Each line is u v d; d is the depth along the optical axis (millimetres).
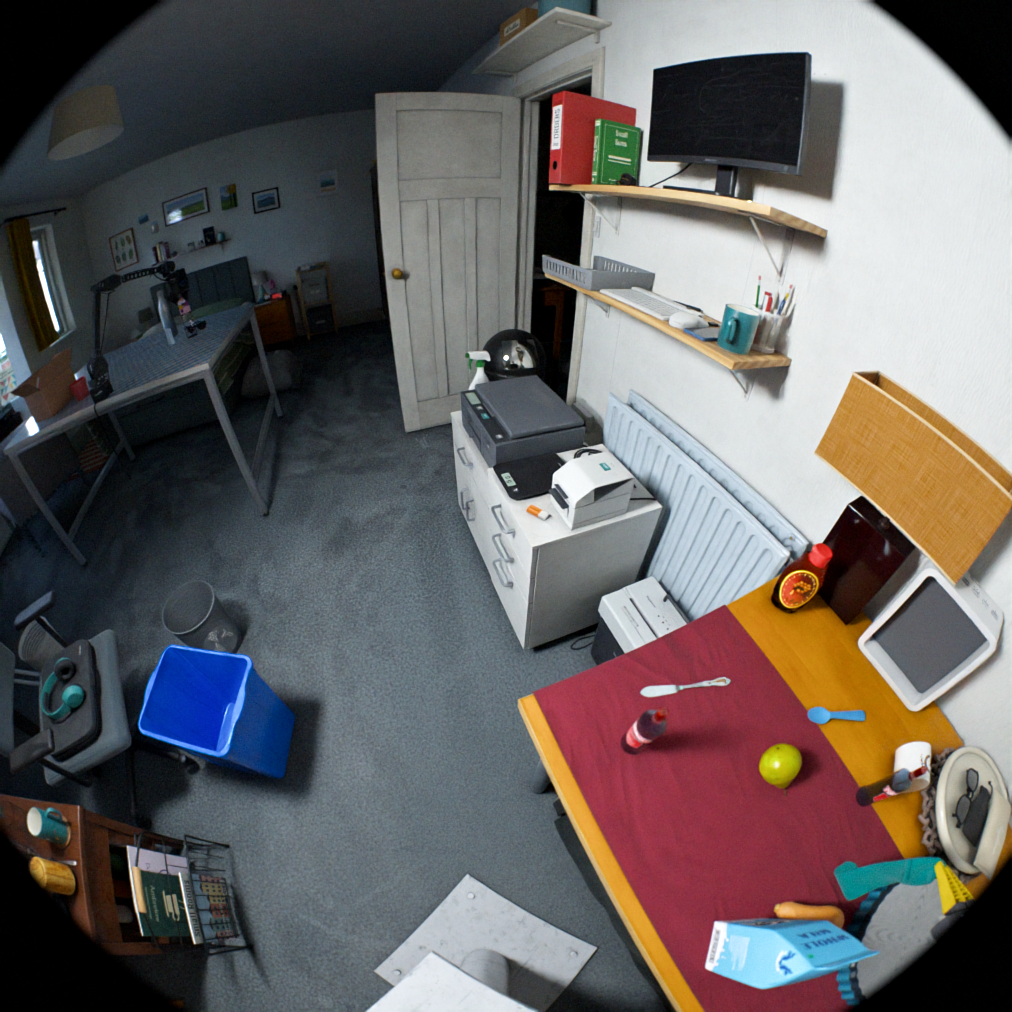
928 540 457
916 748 392
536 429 1254
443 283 2034
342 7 832
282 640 1405
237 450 1645
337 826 916
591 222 1358
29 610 652
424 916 731
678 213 975
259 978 441
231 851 766
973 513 369
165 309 1624
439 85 2356
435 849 900
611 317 1460
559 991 544
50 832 278
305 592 1591
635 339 1366
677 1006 215
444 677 1349
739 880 357
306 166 3035
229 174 2704
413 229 1776
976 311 351
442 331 2205
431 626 1508
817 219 602
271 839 837
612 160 983
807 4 255
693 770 505
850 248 561
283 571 1667
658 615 1144
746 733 542
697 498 1056
